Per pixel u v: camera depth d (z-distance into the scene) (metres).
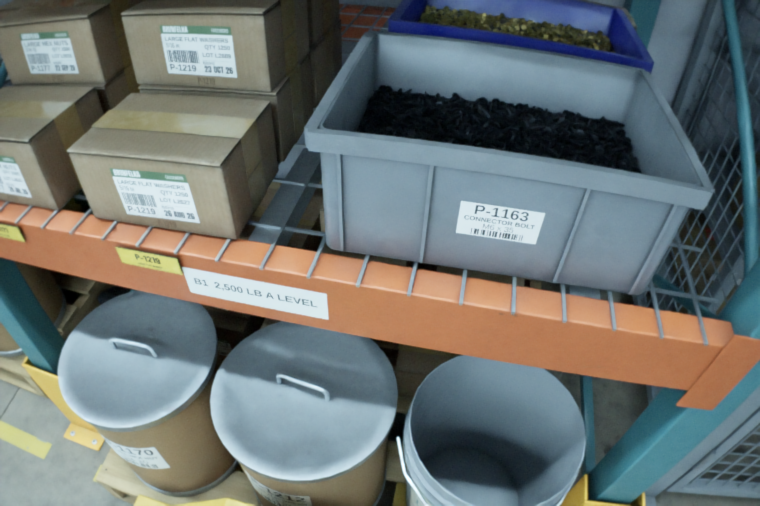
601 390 1.386
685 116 1.290
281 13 0.639
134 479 1.051
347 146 0.498
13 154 0.608
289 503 0.844
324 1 0.797
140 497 0.949
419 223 0.561
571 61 0.672
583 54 0.707
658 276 0.887
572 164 0.466
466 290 0.584
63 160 0.659
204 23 0.613
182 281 0.661
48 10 0.680
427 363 1.171
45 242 0.679
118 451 0.892
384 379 0.855
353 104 0.636
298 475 0.730
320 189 1.635
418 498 0.853
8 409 1.269
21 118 0.628
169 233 0.645
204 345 0.897
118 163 0.576
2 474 1.125
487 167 0.484
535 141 0.655
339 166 0.520
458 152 0.479
